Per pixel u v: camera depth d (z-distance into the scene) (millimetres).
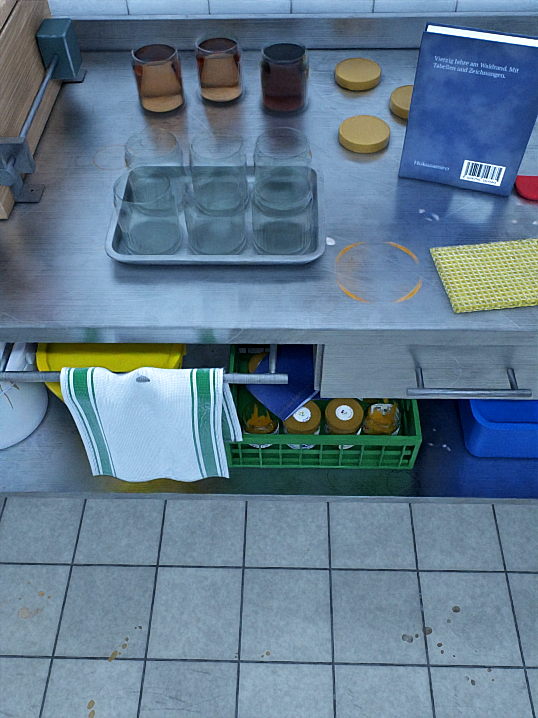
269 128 1059
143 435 930
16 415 1379
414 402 1335
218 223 916
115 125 1073
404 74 1149
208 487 1382
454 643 1371
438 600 1425
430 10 1166
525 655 1354
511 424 1265
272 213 927
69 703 1317
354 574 1463
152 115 1088
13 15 946
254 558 1489
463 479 1381
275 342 827
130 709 1308
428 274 854
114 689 1331
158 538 1523
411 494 1363
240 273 862
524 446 1353
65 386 832
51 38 1020
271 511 1558
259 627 1398
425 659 1353
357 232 905
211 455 973
